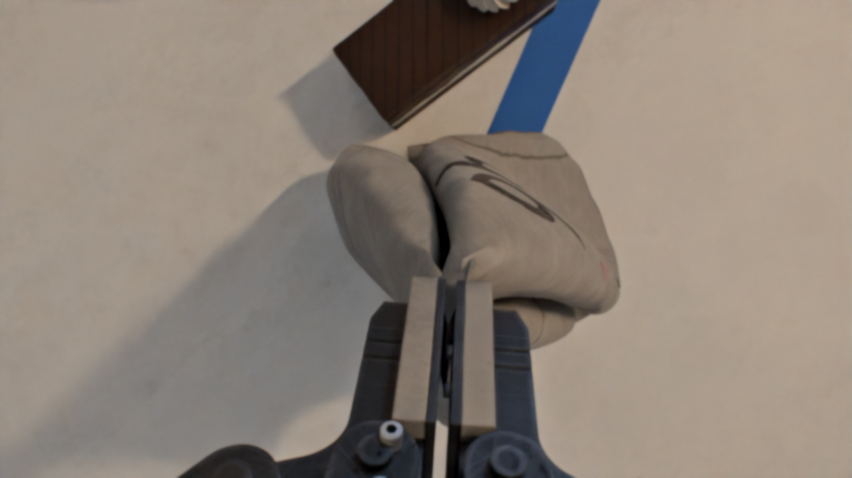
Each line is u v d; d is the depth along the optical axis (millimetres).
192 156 399
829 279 363
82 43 402
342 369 398
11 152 413
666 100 366
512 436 88
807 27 355
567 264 183
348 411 399
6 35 408
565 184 364
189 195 401
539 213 187
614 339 378
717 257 369
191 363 409
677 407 377
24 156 412
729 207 366
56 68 405
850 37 353
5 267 419
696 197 368
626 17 365
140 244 407
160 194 403
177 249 405
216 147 397
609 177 372
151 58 398
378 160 267
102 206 408
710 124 364
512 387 102
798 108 358
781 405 370
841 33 353
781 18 356
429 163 282
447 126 381
